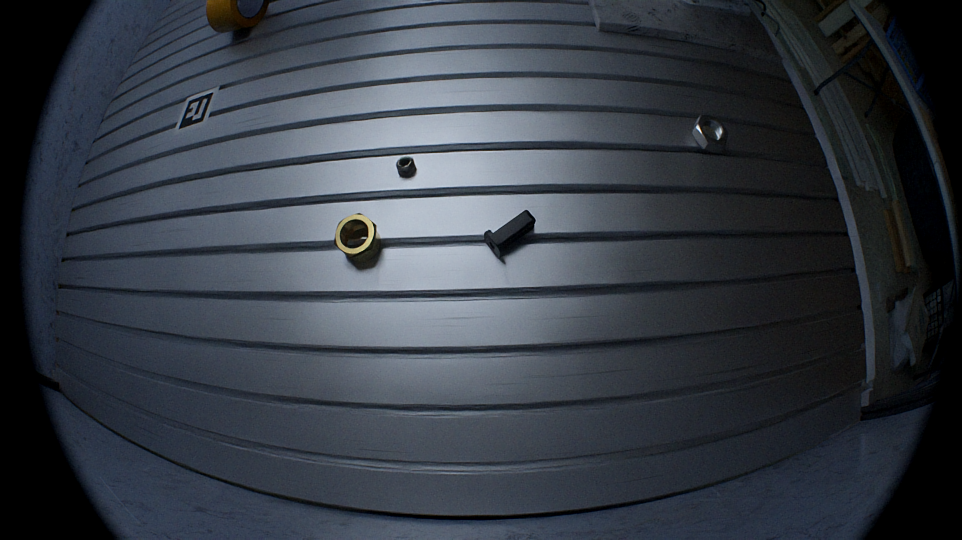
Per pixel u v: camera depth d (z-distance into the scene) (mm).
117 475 177
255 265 390
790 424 324
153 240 402
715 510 240
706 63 487
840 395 338
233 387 348
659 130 436
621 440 333
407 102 451
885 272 1214
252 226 404
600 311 372
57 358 335
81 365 339
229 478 315
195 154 442
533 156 424
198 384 358
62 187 390
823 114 1424
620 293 378
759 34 488
